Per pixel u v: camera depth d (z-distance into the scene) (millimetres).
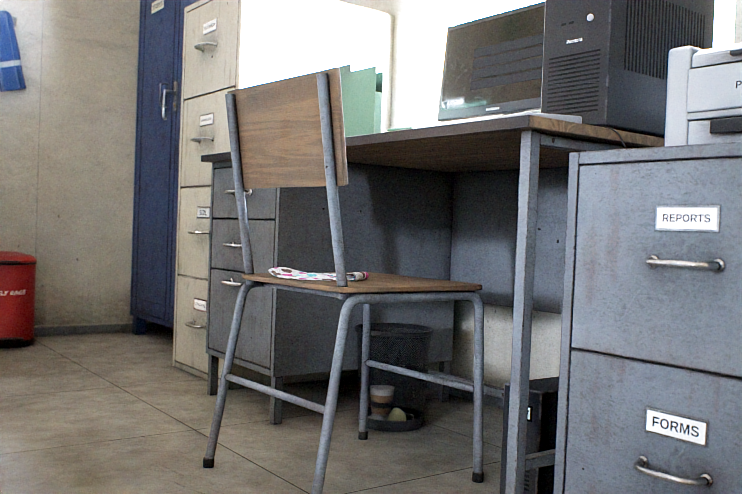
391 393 2193
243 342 2247
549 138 1423
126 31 3671
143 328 3676
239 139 1698
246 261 1725
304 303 2154
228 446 1891
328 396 1435
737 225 1132
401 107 2834
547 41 1633
